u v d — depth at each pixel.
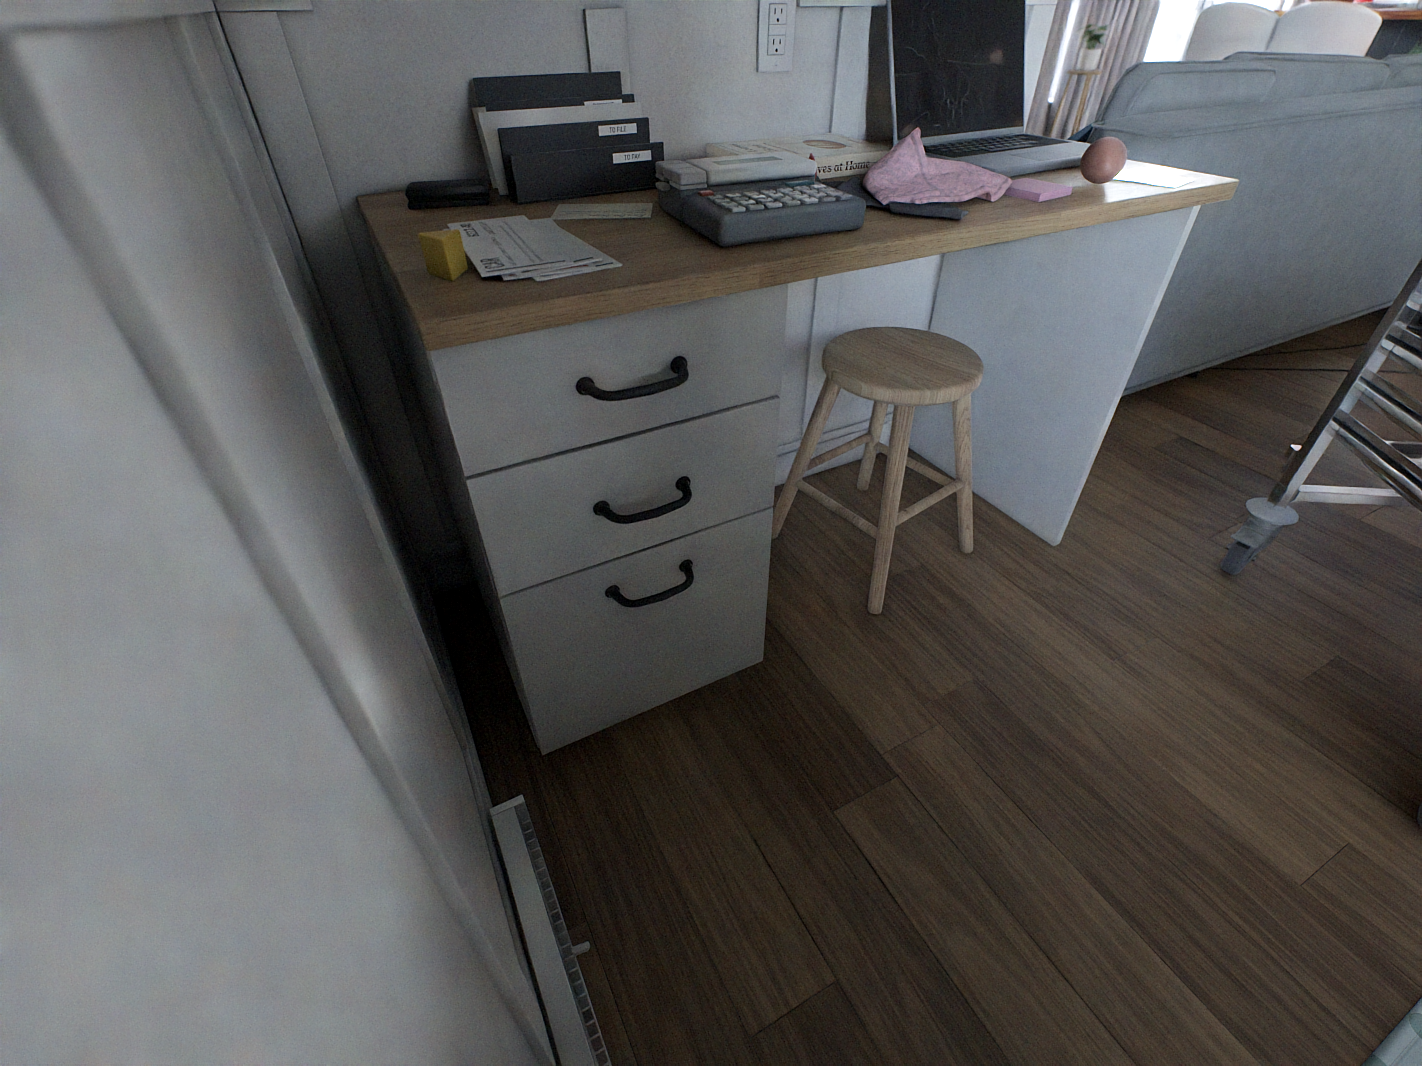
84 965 0.093
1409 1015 0.800
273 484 0.262
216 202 0.412
